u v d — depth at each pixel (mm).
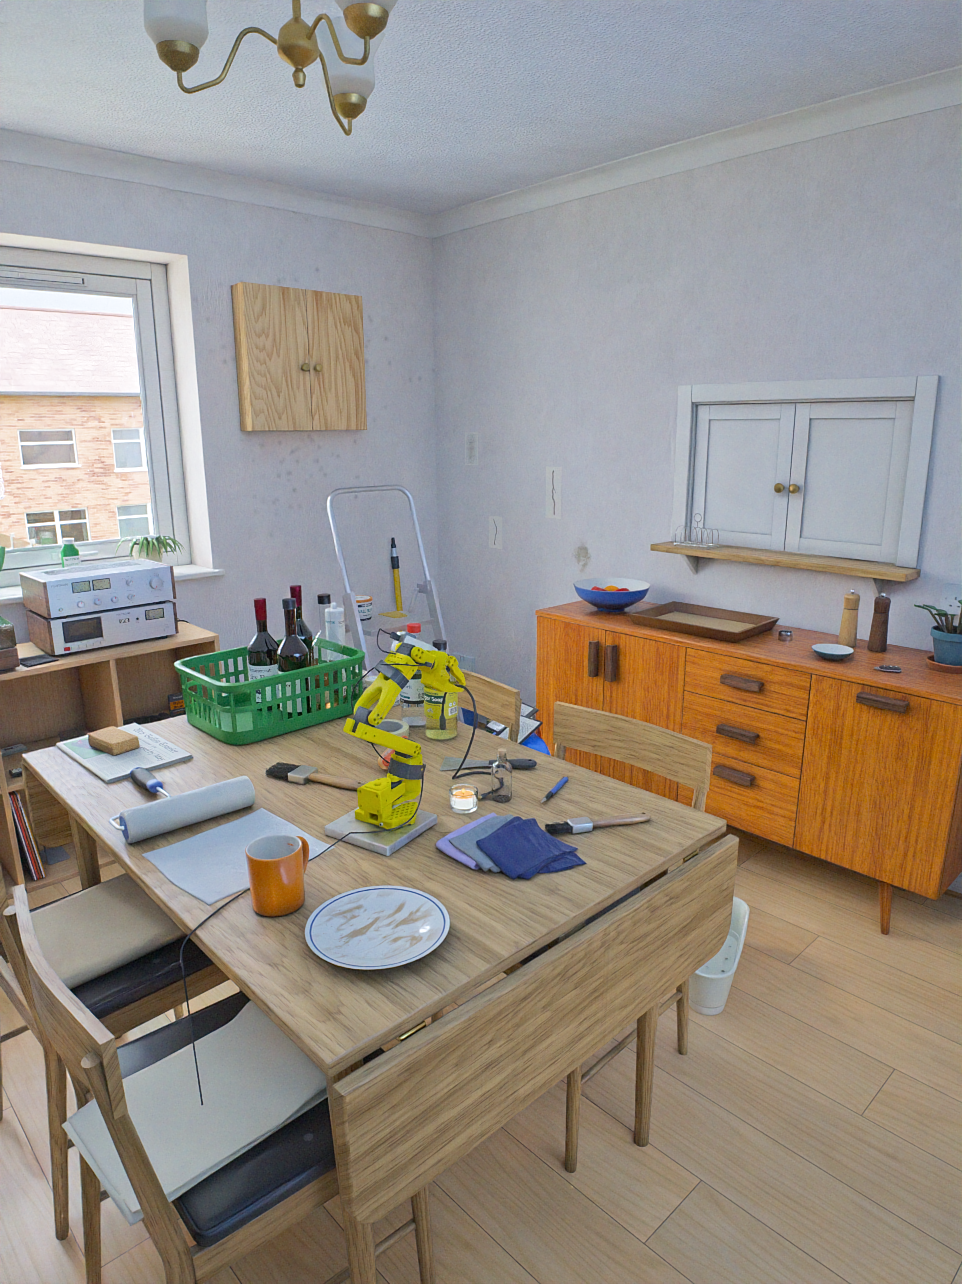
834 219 2431
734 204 2652
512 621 3802
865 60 2042
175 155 2750
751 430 2784
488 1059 1048
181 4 1184
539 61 2081
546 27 1898
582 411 3278
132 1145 901
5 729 2783
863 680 2187
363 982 1025
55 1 1717
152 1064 1262
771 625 2705
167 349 3191
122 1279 1361
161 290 3130
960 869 2272
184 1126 1143
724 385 2790
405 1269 1389
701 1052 1897
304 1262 1400
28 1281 1350
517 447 3576
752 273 2654
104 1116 879
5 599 2748
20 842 2582
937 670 2235
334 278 3421
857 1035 1938
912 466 2393
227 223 3062
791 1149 1623
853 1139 1641
